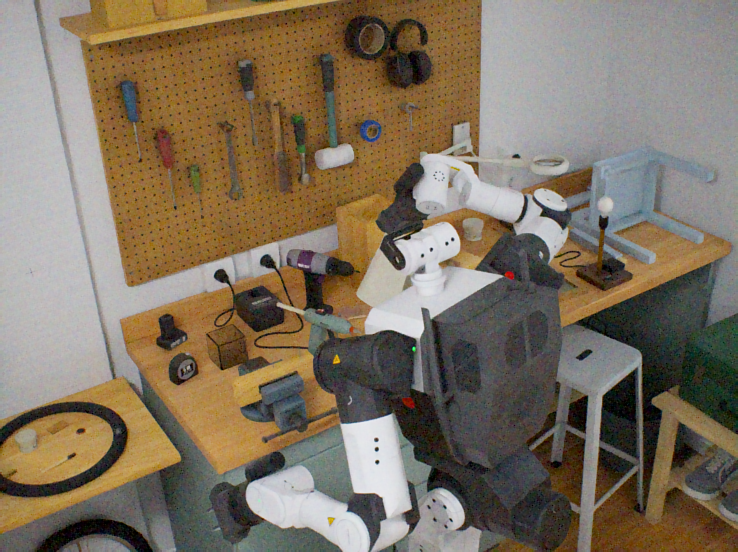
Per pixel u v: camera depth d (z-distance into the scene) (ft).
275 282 8.659
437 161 6.338
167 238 7.857
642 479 9.679
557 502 5.288
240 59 7.563
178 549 9.183
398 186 6.428
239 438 6.784
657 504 9.573
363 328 8.089
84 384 7.843
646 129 9.998
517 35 9.265
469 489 5.440
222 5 6.770
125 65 7.034
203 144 7.689
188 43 7.251
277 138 7.886
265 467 5.519
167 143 7.350
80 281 7.435
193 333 8.118
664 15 9.304
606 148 10.616
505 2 9.004
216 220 8.061
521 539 5.312
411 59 8.396
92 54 6.854
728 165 9.194
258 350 7.836
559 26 9.541
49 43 6.722
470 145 9.193
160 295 8.145
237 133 7.829
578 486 10.325
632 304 10.656
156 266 7.907
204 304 8.307
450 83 8.919
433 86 8.816
